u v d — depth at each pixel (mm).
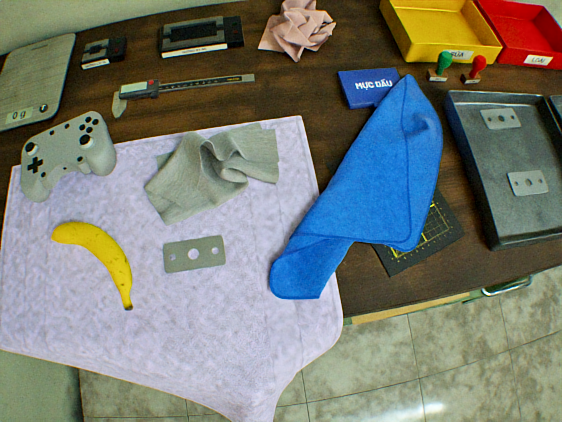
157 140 546
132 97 579
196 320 451
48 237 487
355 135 558
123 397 1161
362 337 1258
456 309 1291
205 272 474
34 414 847
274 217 503
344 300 467
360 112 574
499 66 632
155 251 483
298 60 607
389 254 487
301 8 634
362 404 1170
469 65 627
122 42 615
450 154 550
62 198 510
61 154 484
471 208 516
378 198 504
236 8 668
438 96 593
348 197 495
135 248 484
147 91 571
